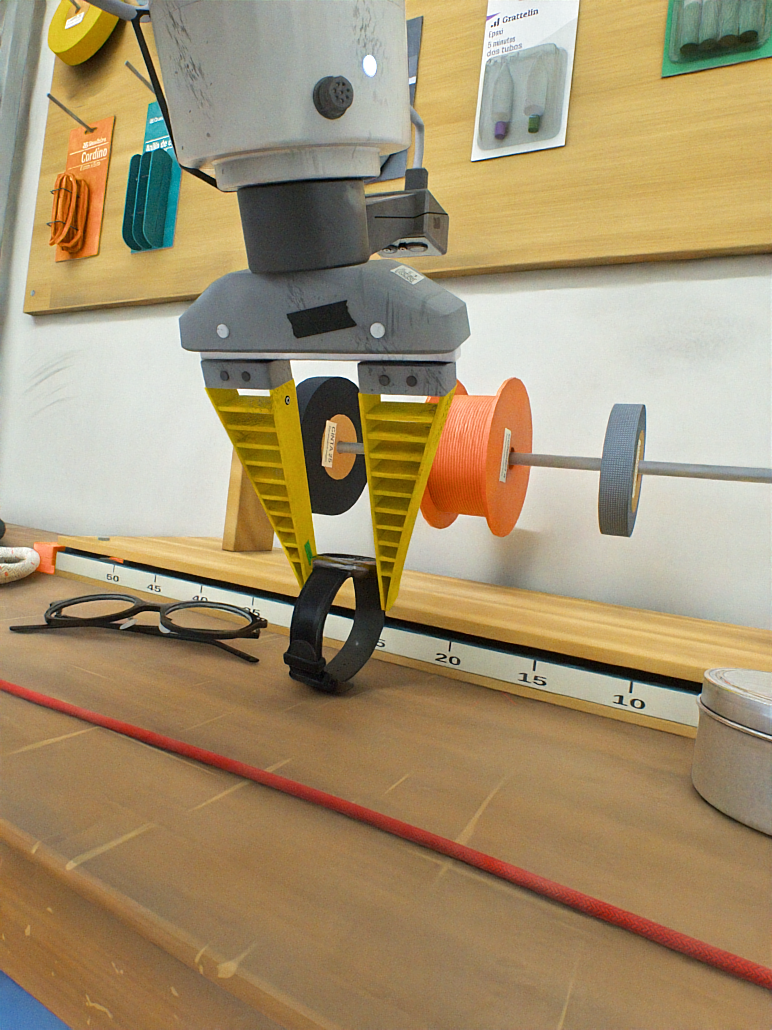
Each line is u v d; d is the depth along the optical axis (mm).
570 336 549
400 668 353
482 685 334
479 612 372
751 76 469
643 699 295
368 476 265
